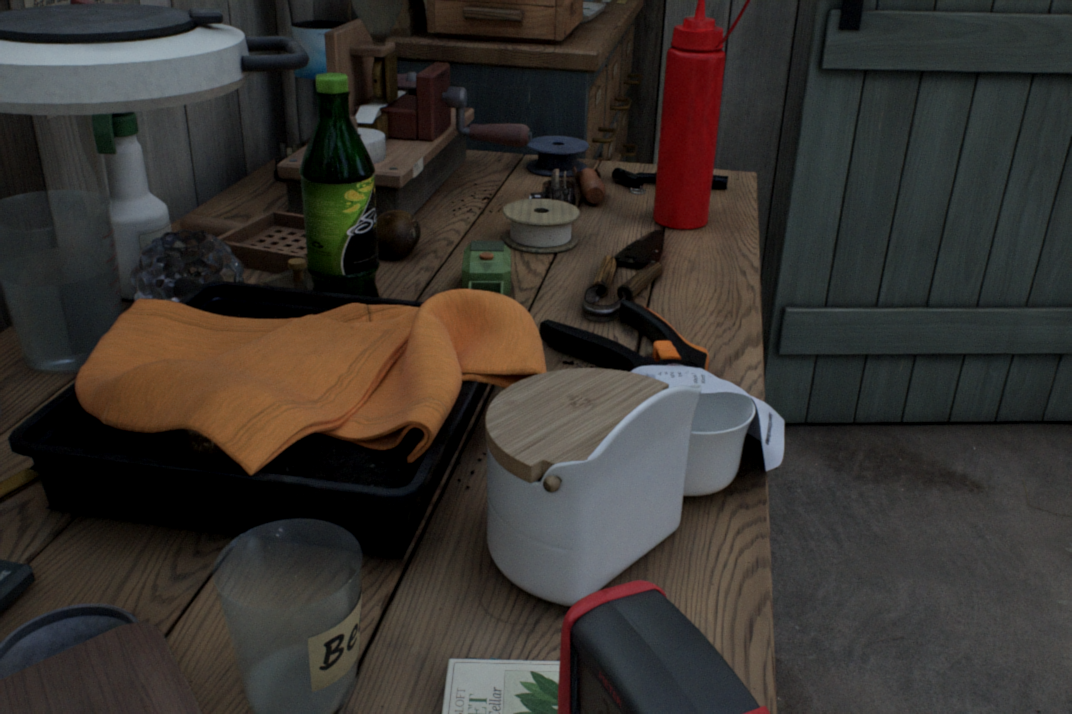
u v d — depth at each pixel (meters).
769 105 2.214
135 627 0.511
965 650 1.687
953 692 1.600
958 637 1.715
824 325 2.195
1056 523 2.023
